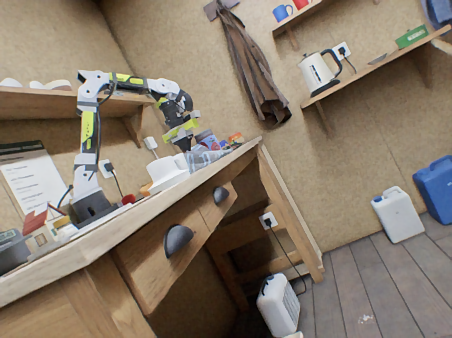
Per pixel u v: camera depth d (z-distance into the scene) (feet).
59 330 1.329
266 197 6.803
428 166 6.073
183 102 3.668
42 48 4.559
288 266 6.607
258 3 6.301
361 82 6.111
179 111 3.780
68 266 1.152
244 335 5.392
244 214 6.895
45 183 3.516
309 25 6.160
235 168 3.959
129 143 5.524
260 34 6.380
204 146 3.755
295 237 5.761
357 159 6.336
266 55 6.414
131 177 5.095
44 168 3.600
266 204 6.755
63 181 3.781
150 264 1.535
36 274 1.192
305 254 5.768
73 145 4.231
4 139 3.293
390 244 5.790
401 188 6.239
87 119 3.078
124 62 6.905
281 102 5.929
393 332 3.814
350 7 5.956
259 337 5.123
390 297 4.438
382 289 4.698
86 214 2.868
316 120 6.392
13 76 3.807
